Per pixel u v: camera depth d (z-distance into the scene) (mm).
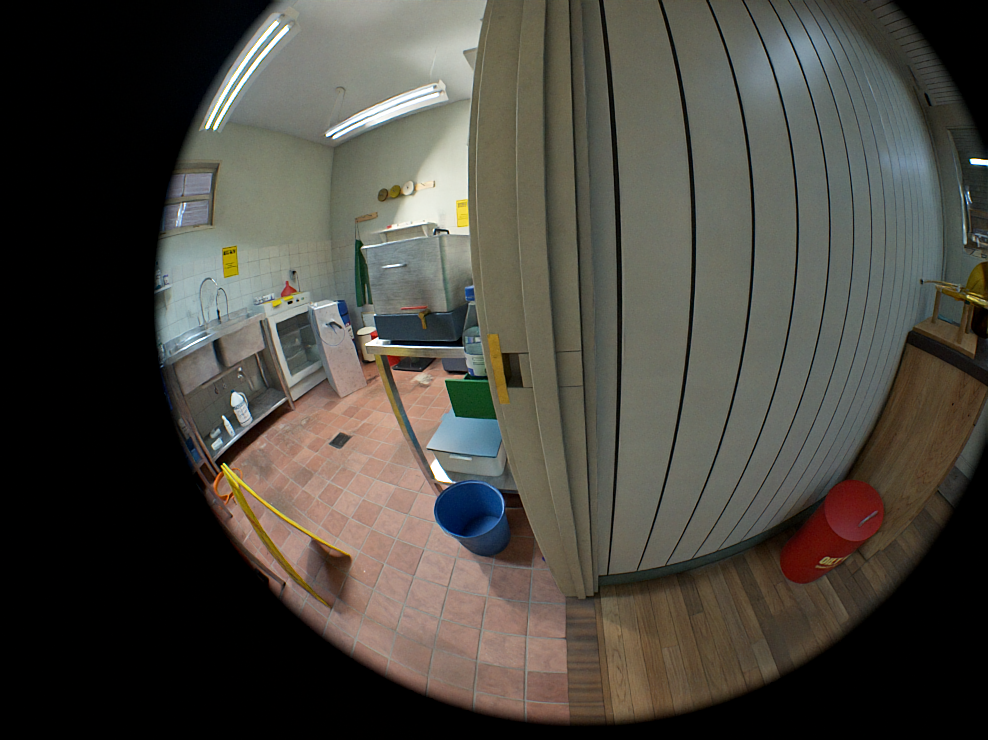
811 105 255
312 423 1101
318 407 1308
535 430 293
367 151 2067
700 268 310
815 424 403
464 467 882
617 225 296
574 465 310
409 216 2294
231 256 726
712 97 260
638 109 264
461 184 2265
